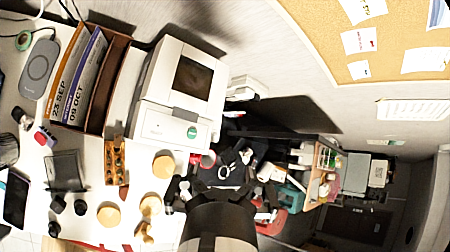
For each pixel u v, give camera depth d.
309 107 0.734
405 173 2.181
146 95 0.302
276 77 0.534
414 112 0.374
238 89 0.597
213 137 0.793
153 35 0.409
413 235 1.040
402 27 0.141
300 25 0.266
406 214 1.717
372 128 0.762
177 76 0.451
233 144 0.895
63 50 0.293
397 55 0.206
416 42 0.143
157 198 0.451
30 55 0.228
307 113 0.830
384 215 2.325
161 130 0.348
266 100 0.783
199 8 0.294
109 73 0.374
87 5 0.269
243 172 0.969
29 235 0.545
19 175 0.218
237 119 0.924
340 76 0.387
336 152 0.728
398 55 0.204
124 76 0.404
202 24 0.346
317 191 1.342
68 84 0.281
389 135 0.785
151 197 0.440
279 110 0.894
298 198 1.703
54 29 0.263
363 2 0.149
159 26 0.367
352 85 0.396
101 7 0.284
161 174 0.459
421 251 0.541
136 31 0.392
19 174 0.221
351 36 0.231
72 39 0.245
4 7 0.154
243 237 0.123
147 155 0.448
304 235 3.207
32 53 0.231
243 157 0.913
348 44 0.254
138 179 0.430
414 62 0.182
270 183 0.229
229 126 0.898
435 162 0.776
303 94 0.611
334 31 0.244
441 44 0.096
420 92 0.267
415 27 0.120
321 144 0.547
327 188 1.278
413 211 1.393
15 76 0.212
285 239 2.560
